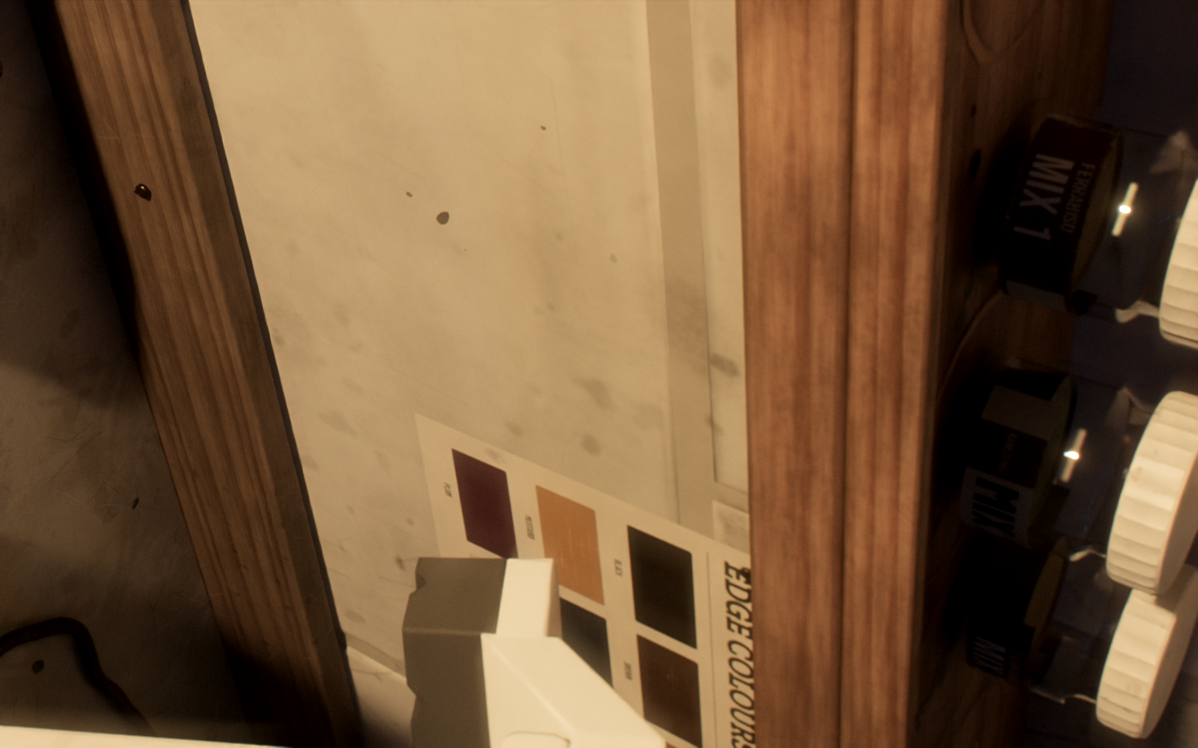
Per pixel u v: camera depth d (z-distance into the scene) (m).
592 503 0.626
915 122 0.260
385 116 0.585
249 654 0.869
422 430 0.676
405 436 0.693
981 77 0.316
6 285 0.692
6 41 0.657
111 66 0.645
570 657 0.157
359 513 0.755
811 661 0.352
